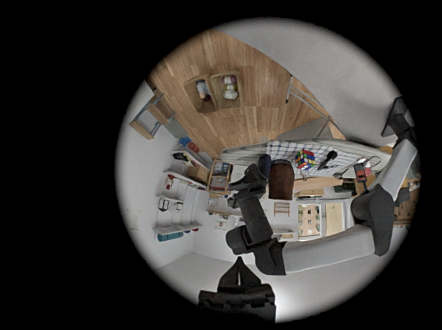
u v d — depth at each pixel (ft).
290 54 0.389
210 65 1.821
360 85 0.451
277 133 4.796
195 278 2.802
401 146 0.422
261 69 2.113
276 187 1.260
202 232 6.204
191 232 5.871
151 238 2.509
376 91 0.430
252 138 5.241
